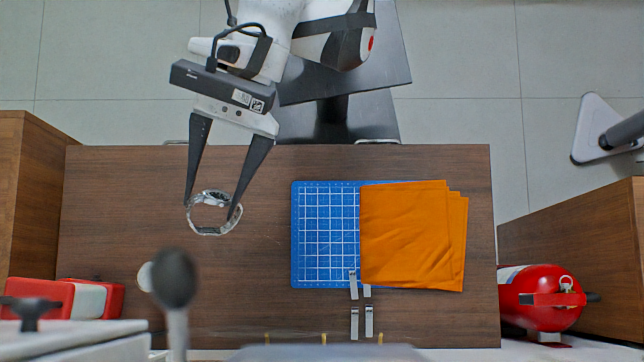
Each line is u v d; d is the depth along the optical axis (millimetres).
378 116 2034
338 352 306
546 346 1143
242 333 1111
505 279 1283
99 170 1173
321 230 1146
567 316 1131
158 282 241
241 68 733
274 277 1132
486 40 2103
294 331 1112
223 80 656
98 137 2034
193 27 2113
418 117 2047
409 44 2100
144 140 2032
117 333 377
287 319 1116
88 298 965
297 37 803
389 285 1123
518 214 1981
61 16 2122
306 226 1147
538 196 1993
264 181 1168
